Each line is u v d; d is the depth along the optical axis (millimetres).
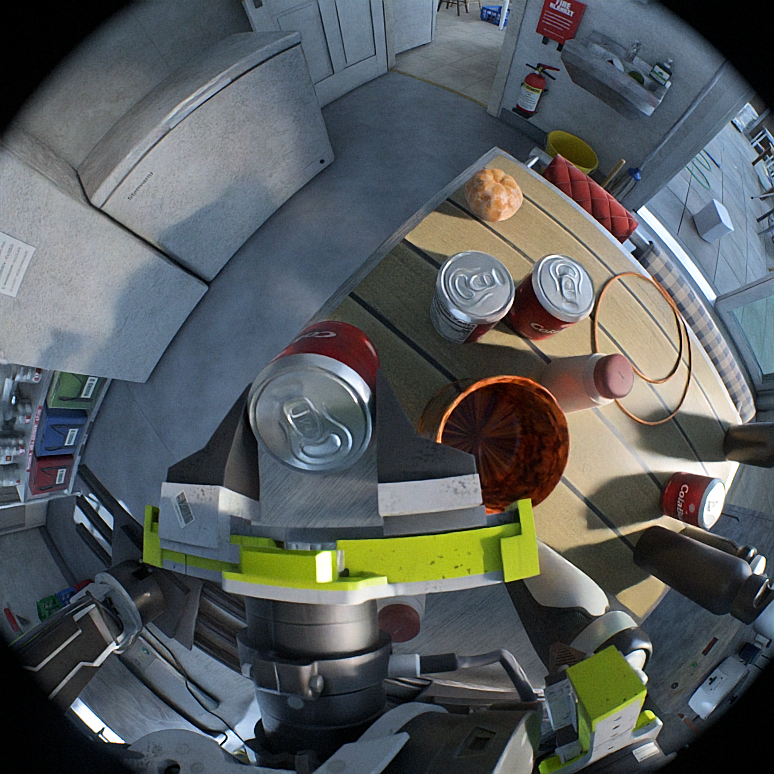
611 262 331
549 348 326
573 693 66
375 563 108
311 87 800
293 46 564
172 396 1282
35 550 980
